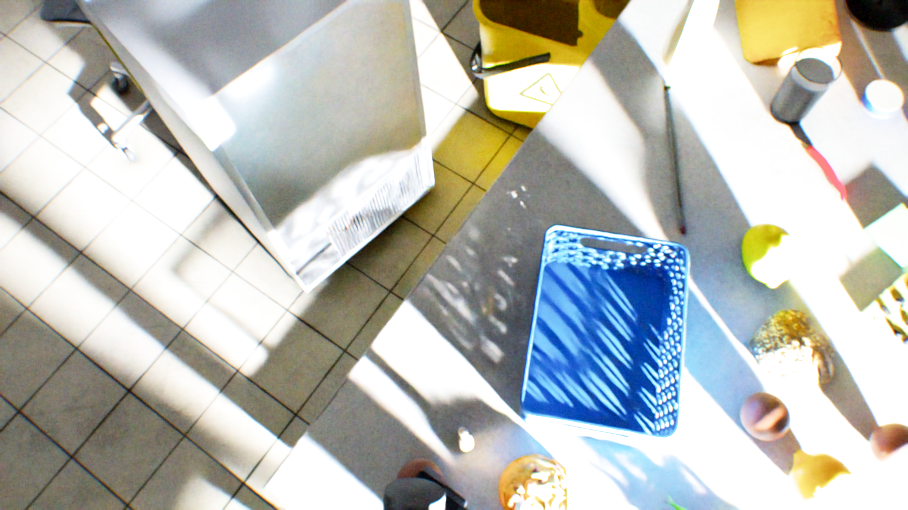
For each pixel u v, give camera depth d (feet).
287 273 6.385
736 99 3.859
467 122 6.976
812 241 3.506
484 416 3.212
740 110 3.830
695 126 3.798
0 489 5.705
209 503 5.608
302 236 5.492
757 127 3.783
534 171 3.718
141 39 3.931
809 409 3.177
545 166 3.728
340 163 5.149
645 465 3.103
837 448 3.106
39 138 7.066
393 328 3.394
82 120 7.137
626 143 3.769
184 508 5.599
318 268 6.061
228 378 6.011
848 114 3.798
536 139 3.797
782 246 3.247
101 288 6.386
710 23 3.819
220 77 3.807
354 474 3.128
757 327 3.338
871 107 3.763
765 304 3.382
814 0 3.923
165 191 6.772
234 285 6.355
